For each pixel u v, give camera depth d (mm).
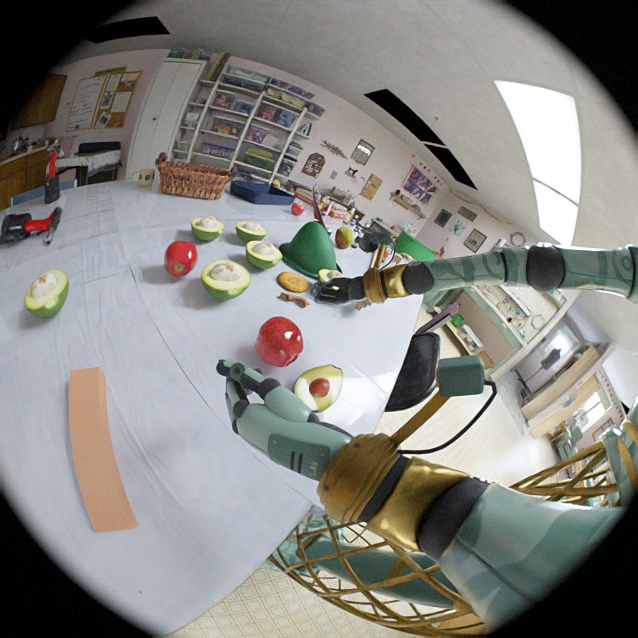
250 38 620
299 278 562
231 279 365
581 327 2148
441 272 266
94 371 149
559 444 1863
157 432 172
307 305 500
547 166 639
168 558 61
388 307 728
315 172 2667
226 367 150
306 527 472
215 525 124
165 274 360
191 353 277
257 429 116
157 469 140
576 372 1559
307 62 1060
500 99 453
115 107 746
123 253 329
